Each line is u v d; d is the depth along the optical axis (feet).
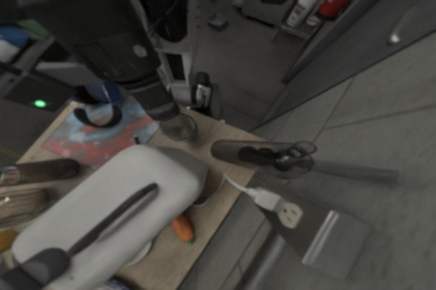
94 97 1.008
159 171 0.432
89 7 0.288
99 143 1.159
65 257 0.378
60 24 0.302
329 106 0.935
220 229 1.226
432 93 0.442
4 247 0.946
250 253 0.704
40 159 1.144
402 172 0.383
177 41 1.379
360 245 0.350
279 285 0.479
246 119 4.236
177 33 1.277
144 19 1.212
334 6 2.527
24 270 0.337
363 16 2.117
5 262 1.044
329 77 1.773
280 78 4.415
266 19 4.414
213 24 4.400
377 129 0.528
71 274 0.383
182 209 0.442
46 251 0.372
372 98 0.647
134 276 1.035
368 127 0.568
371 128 0.553
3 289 0.300
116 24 0.332
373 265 0.322
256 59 4.498
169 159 0.495
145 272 1.039
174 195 0.413
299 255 0.364
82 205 0.407
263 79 4.408
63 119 1.189
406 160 0.392
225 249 0.939
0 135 4.141
